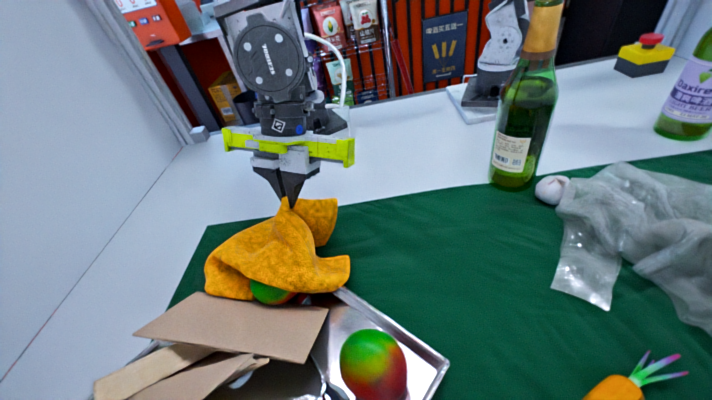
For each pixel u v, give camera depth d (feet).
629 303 1.101
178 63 5.708
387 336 0.942
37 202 1.625
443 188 1.753
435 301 1.250
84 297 1.661
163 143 2.656
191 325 1.128
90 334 1.467
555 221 1.426
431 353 1.039
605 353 0.994
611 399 0.836
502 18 1.945
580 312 1.110
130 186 2.239
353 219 1.706
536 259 1.303
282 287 1.190
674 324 1.025
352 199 1.841
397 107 2.651
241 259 1.283
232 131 1.269
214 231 1.864
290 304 1.319
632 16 4.838
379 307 1.278
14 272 1.481
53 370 1.359
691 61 1.496
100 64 2.145
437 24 5.783
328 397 1.049
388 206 1.730
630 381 0.867
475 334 1.124
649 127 1.807
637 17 4.847
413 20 5.807
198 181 2.362
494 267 1.314
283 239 1.274
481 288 1.254
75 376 1.315
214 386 0.745
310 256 1.228
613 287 1.154
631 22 4.896
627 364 0.958
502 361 1.042
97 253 1.911
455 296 1.249
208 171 2.450
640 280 1.154
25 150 1.606
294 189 1.233
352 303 1.285
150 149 2.493
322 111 2.355
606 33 5.091
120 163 2.183
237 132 1.260
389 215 1.674
